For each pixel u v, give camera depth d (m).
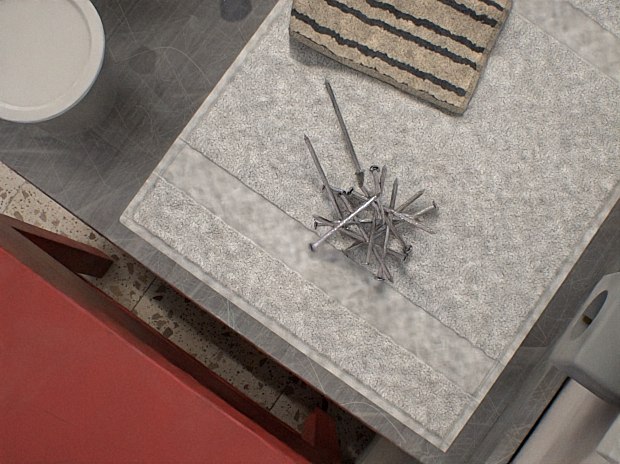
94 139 0.856
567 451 0.658
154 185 0.847
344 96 0.852
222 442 0.792
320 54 0.856
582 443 0.639
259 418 0.946
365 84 0.853
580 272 0.841
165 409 0.795
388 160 0.847
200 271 0.840
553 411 0.758
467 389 0.829
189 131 0.851
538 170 0.844
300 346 0.834
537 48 0.854
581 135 0.847
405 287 0.837
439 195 0.843
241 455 0.791
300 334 0.835
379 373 0.831
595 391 0.627
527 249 0.838
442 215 0.842
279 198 0.845
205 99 0.858
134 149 0.855
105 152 0.855
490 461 0.769
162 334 1.577
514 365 0.834
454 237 0.840
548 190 0.843
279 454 0.791
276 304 0.837
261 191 0.846
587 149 0.845
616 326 0.582
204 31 0.863
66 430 0.795
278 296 0.838
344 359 0.832
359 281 0.838
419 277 0.838
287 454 0.840
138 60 0.862
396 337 0.833
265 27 0.858
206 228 0.844
